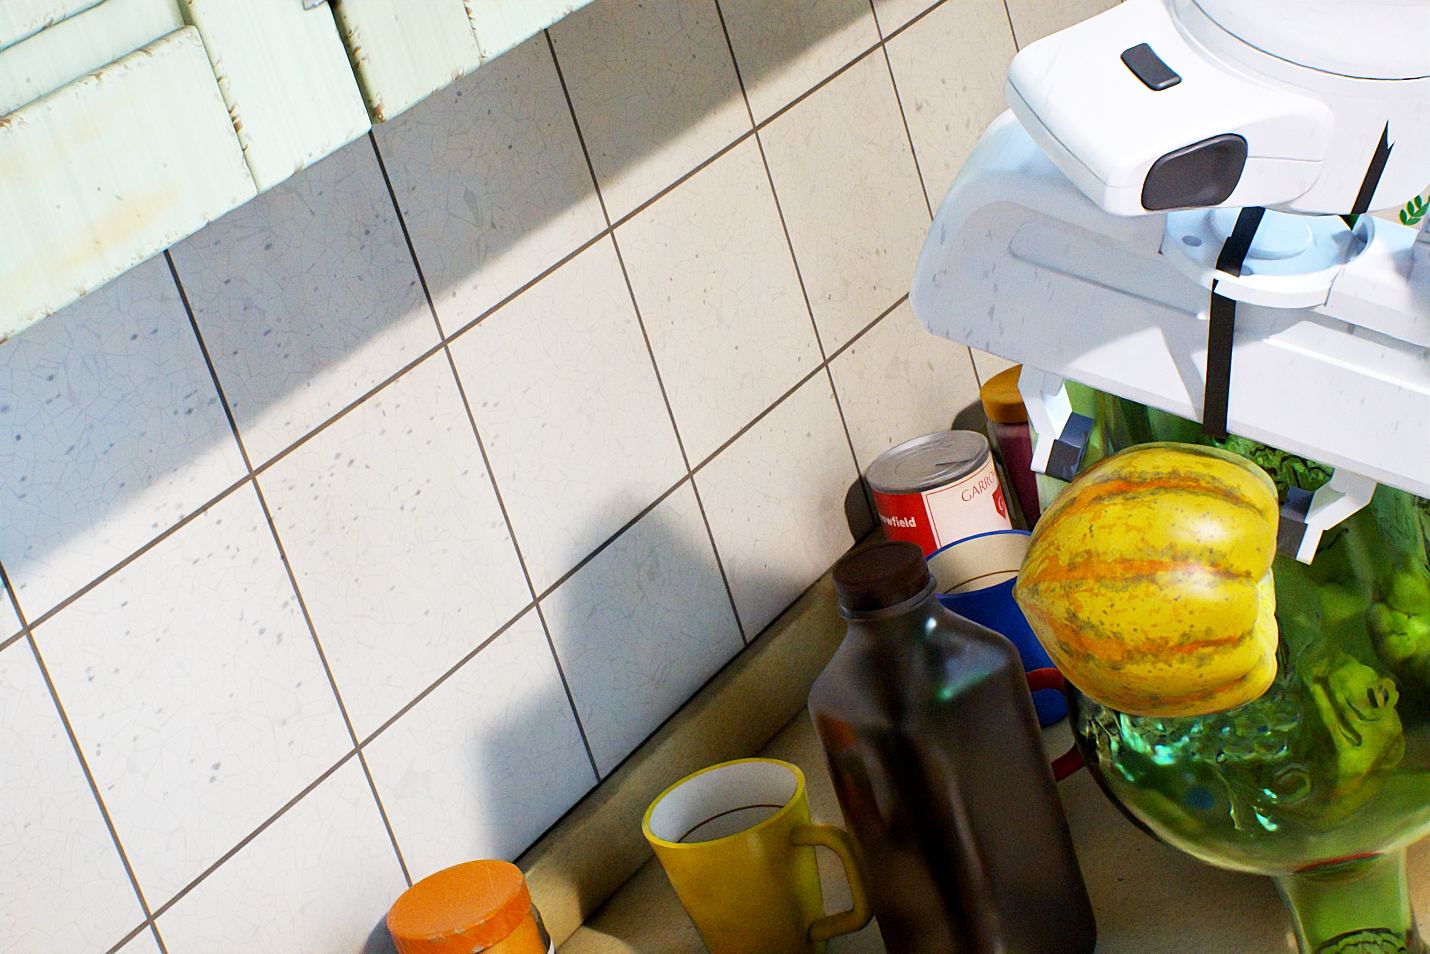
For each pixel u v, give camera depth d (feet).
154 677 4.261
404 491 4.695
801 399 5.586
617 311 5.141
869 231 5.784
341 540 4.577
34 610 4.086
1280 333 2.863
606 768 5.094
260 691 4.431
